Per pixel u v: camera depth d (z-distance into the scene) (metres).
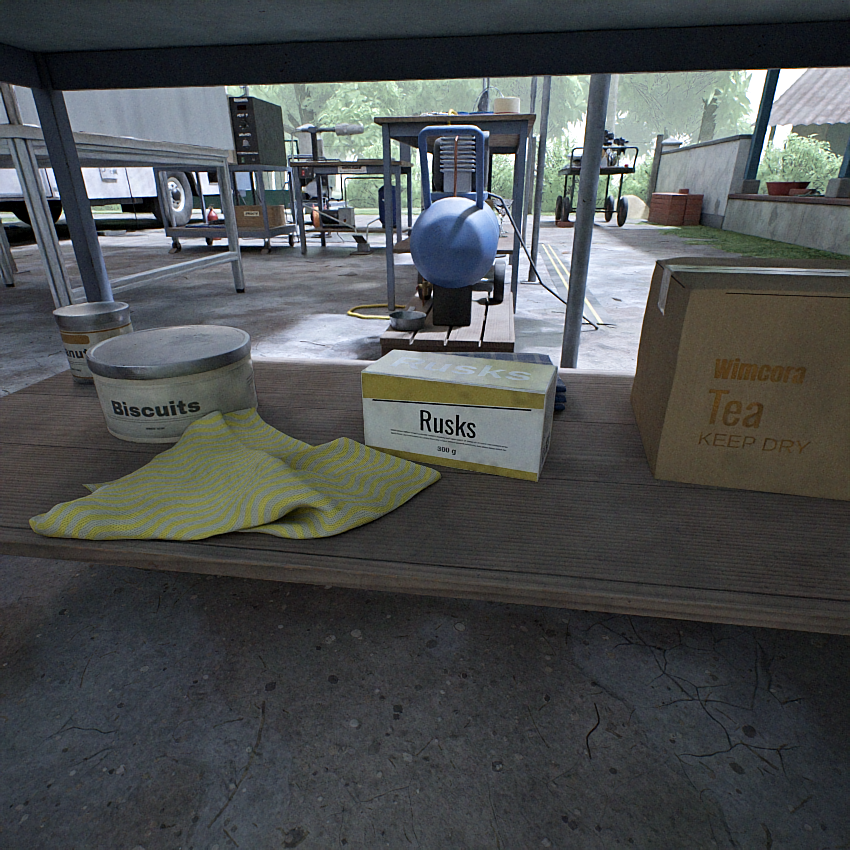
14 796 0.522
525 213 4.911
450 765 0.549
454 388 0.547
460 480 0.561
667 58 0.696
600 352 1.887
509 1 0.583
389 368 0.585
